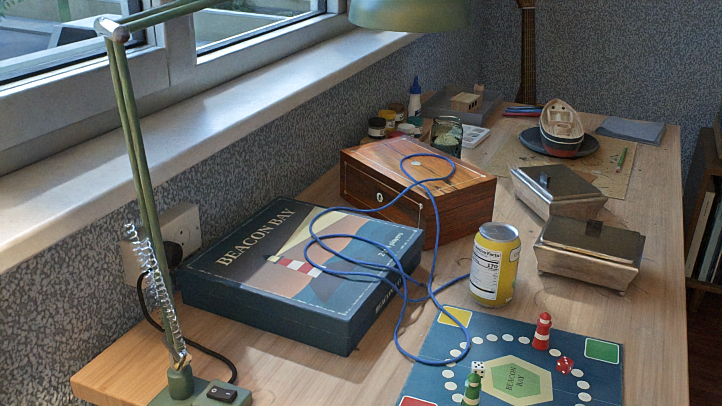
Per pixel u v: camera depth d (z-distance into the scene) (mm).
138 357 823
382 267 910
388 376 801
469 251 1083
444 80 2160
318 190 1287
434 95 1798
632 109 2442
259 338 863
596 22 2371
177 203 948
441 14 700
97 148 846
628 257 946
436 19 699
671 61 2324
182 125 933
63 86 785
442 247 1093
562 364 802
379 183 1135
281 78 1172
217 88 1105
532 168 1240
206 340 857
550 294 973
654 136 1585
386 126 1494
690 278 2165
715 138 2126
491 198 1129
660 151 1525
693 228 2068
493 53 2567
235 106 1018
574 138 1378
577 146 1395
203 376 794
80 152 832
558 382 793
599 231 1017
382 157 1187
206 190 1011
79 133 851
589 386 787
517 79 2572
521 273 1024
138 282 832
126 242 847
